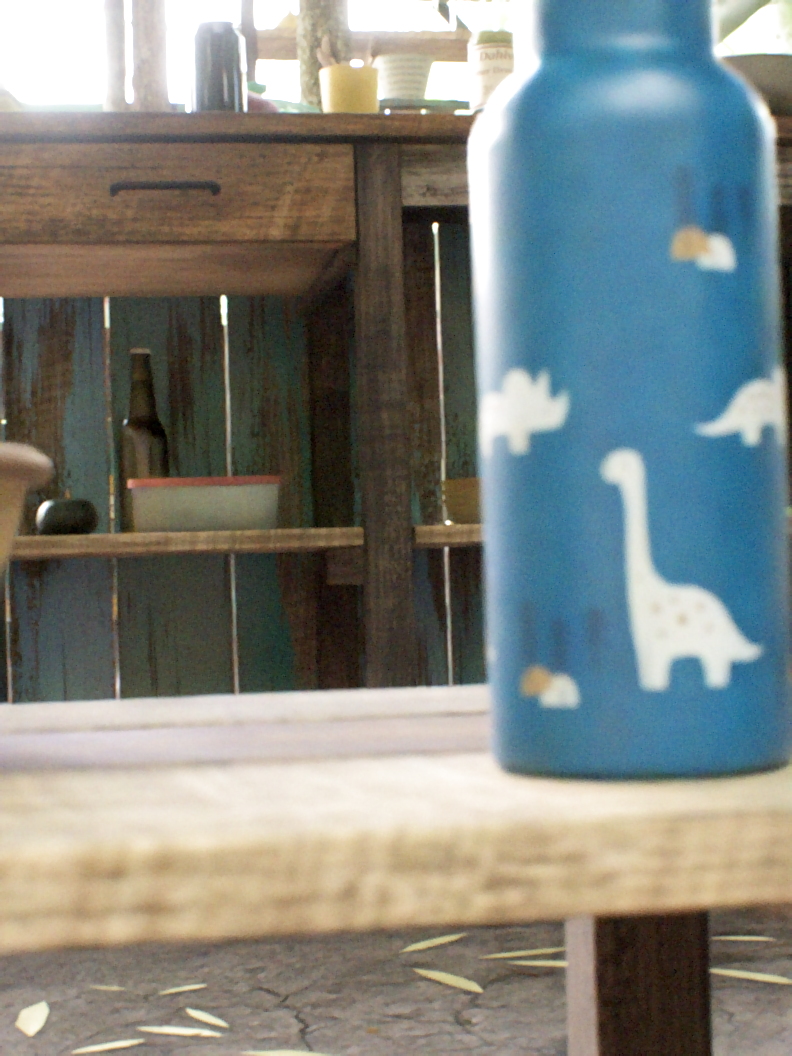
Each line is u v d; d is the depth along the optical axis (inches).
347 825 14.92
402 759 20.03
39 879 14.30
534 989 63.14
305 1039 57.30
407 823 14.93
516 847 14.89
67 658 102.39
